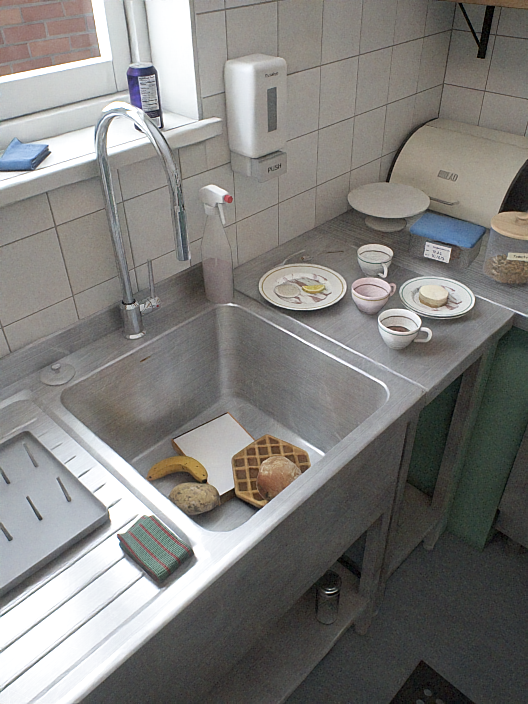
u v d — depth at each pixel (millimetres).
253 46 1271
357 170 1744
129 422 1328
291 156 1507
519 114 1766
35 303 1151
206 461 1343
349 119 1615
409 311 1252
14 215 1046
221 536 888
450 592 1798
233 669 1436
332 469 985
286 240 1640
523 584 1815
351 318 1338
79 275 1197
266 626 1067
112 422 1290
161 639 792
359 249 1474
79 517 920
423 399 1143
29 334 1171
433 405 1668
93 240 1186
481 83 1803
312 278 1466
